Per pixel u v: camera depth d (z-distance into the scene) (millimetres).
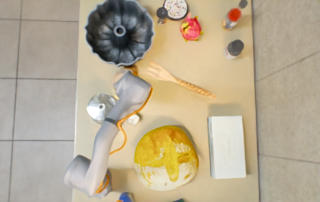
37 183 1704
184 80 1091
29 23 1818
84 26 984
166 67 1091
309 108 774
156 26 1108
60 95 1780
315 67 749
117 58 1068
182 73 1094
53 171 1720
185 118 1074
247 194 1059
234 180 1061
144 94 628
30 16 1824
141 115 1060
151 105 1068
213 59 1112
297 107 833
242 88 1108
